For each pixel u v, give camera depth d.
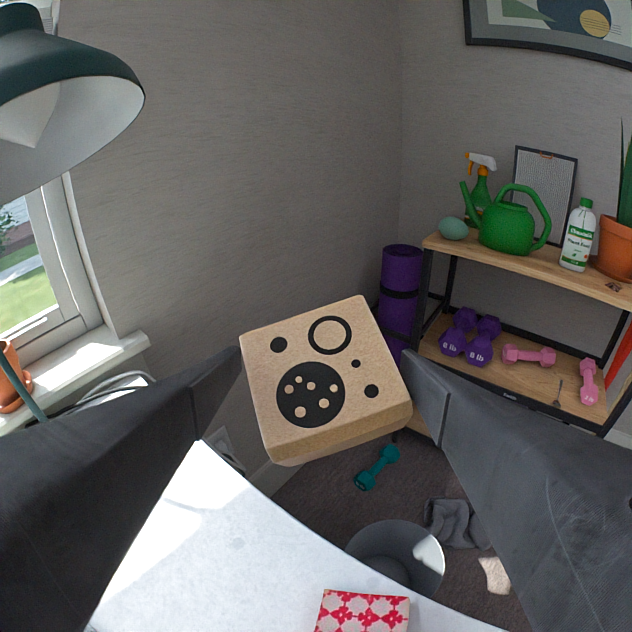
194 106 0.398
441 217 0.997
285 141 0.573
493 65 0.634
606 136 0.521
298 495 0.963
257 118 0.500
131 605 0.157
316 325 0.114
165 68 0.332
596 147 0.559
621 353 0.676
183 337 0.536
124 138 0.337
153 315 0.473
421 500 0.912
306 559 0.214
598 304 0.739
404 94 0.859
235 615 0.166
